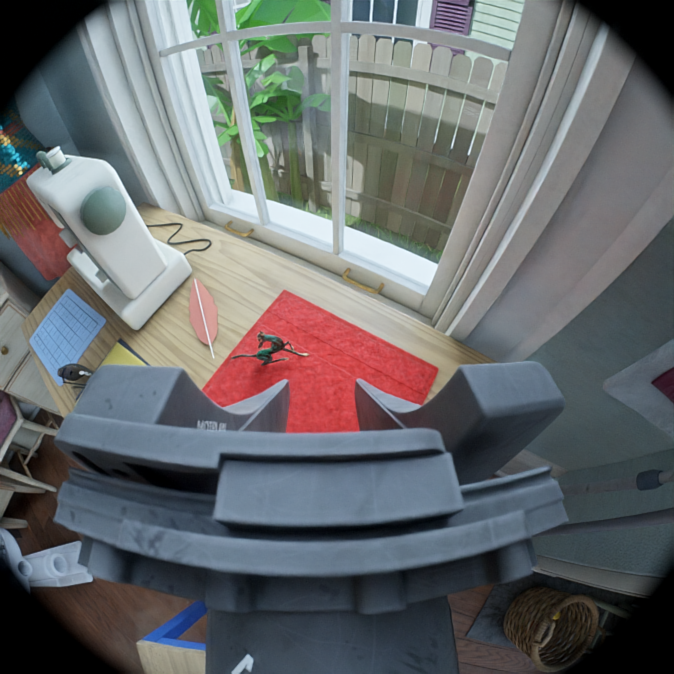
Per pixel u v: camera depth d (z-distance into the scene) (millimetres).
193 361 429
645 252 205
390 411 87
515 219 280
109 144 618
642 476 268
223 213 738
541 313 359
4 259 668
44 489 809
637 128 124
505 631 617
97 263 325
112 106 390
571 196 216
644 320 258
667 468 334
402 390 408
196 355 435
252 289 504
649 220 169
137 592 675
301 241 667
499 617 662
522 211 253
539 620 504
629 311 268
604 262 239
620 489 310
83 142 690
